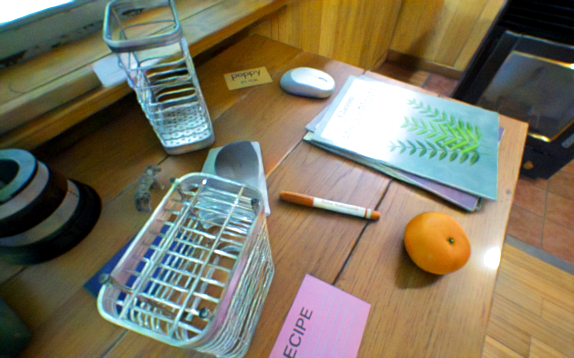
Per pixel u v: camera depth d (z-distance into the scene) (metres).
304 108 0.484
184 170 0.395
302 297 0.286
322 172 0.394
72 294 0.290
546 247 1.093
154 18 0.525
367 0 1.242
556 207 1.209
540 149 1.157
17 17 0.415
